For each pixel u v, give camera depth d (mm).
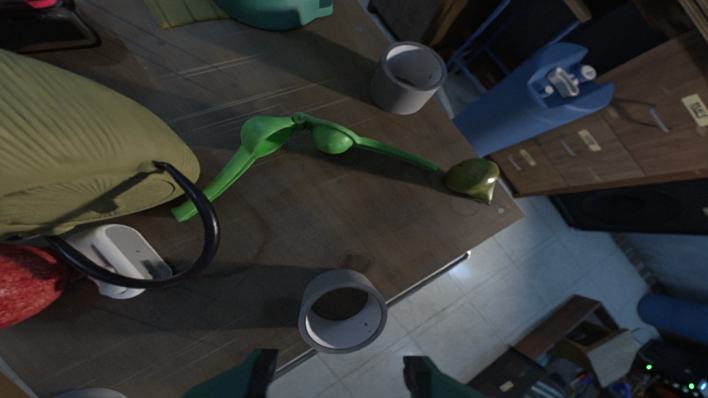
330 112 243
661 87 618
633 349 1066
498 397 981
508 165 1190
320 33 253
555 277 1311
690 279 1333
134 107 120
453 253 254
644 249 1426
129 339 179
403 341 1062
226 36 228
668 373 1128
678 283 1399
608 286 1393
